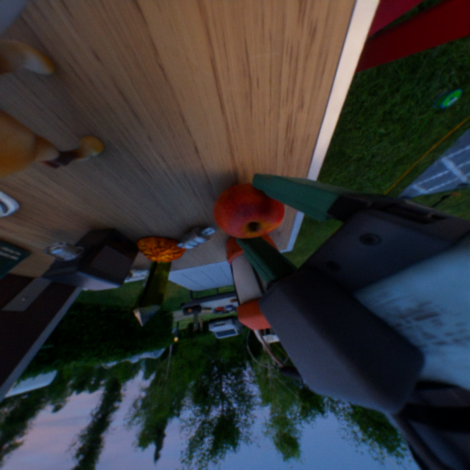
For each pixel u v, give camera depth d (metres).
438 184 1.209
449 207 1.612
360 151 0.824
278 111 0.099
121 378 13.378
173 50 0.071
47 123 0.085
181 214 0.166
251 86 0.086
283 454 9.853
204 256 0.267
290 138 0.115
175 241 0.199
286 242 0.275
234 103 0.091
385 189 1.147
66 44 0.065
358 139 0.762
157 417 22.511
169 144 0.104
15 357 0.189
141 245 0.186
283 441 10.204
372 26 0.377
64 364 1.720
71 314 1.963
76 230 0.160
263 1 0.064
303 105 0.098
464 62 0.566
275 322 0.052
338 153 0.801
